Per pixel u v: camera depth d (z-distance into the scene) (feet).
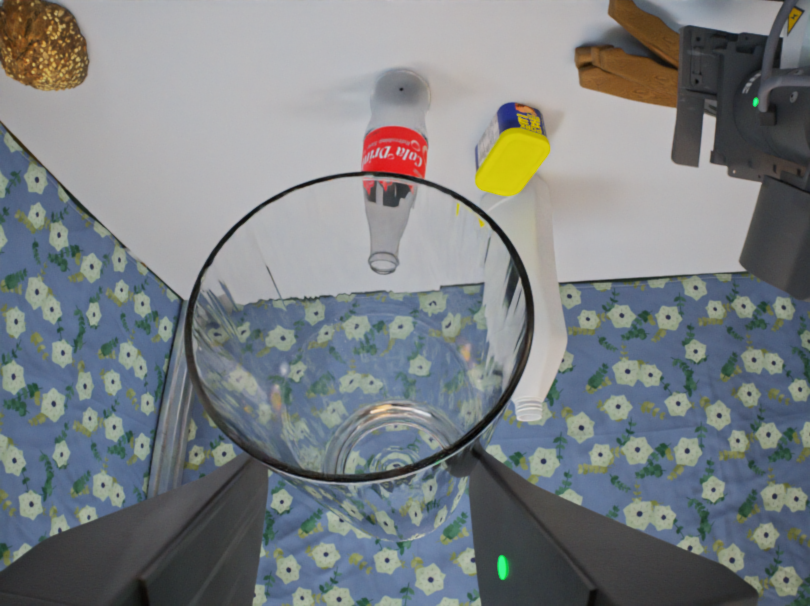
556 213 2.225
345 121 1.822
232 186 2.158
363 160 1.481
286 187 2.160
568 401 2.470
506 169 1.771
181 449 2.753
